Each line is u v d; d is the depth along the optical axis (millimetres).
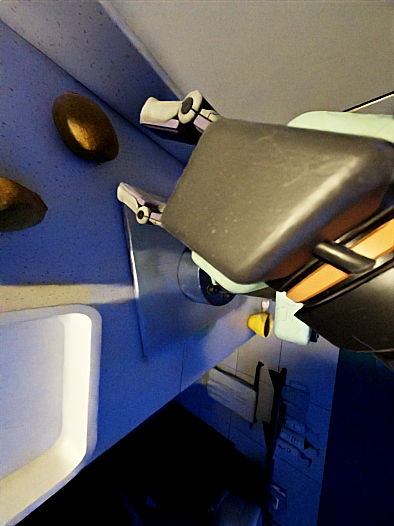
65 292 171
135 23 126
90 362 163
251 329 635
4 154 131
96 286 193
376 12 114
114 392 223
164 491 1095
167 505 1073
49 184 153
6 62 128
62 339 169
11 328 141
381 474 862
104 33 127
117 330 218
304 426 990
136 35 132
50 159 152
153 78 155
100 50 137
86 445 168
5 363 140
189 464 1175
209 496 1055
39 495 143
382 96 168
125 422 241
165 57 146
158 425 1463
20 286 145
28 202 115
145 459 1226
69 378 175
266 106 183
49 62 146
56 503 969
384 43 129
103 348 206
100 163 184
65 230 166
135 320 237
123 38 129
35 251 150
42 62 142
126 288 222
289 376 1129
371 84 156
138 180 220
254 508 959
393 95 165
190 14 120
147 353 247
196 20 123
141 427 1420
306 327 201
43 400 162
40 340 156
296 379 1104
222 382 1323
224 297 316
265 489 1066
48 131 149
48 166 151
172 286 273
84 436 168
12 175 135
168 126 73
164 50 141
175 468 1158
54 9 116
